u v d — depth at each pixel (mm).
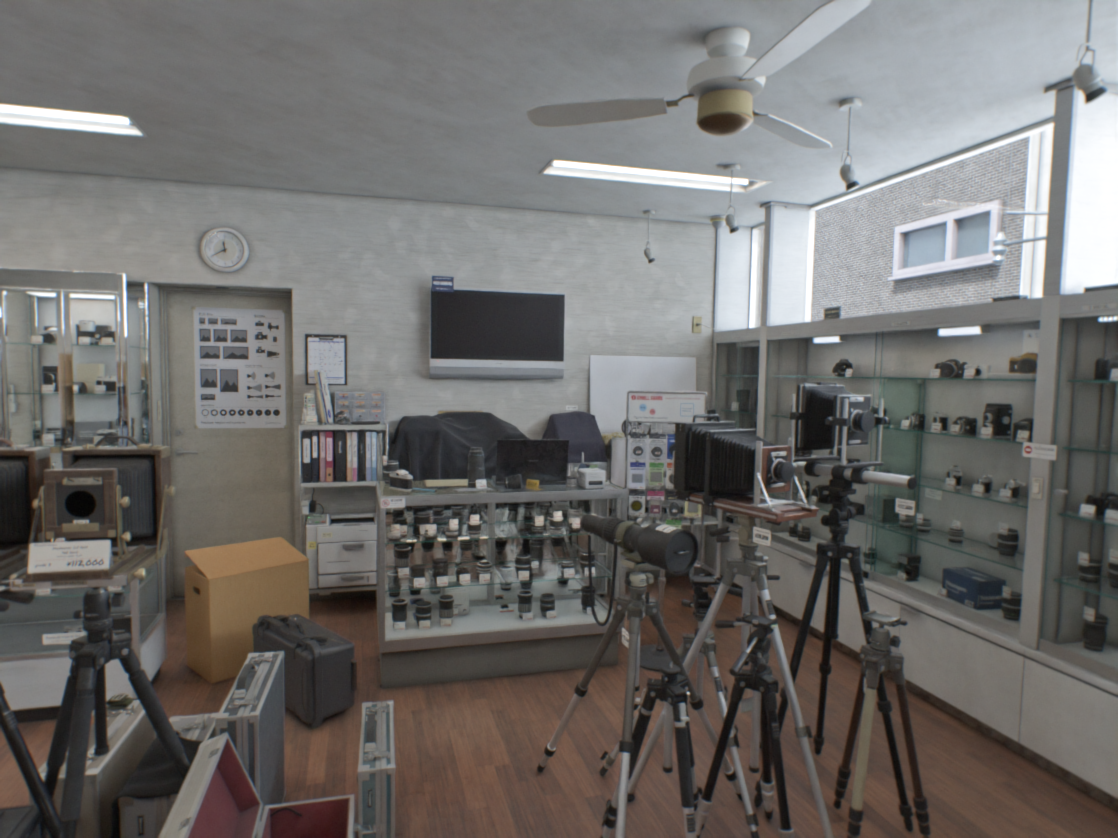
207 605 3321
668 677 2134
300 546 4164
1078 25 2167
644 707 2161
